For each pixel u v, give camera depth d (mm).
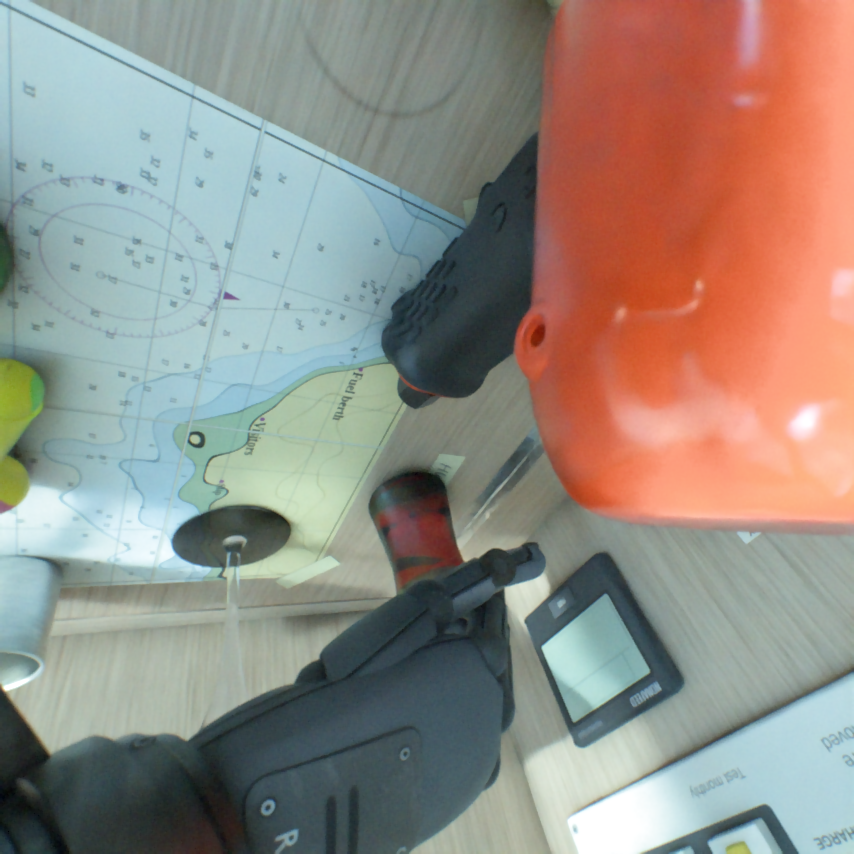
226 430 237
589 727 340
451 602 147
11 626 220
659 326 57
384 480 311
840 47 51
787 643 267
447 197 196
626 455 60
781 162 50
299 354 222
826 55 51
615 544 371
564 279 71
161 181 157
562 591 381
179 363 203
